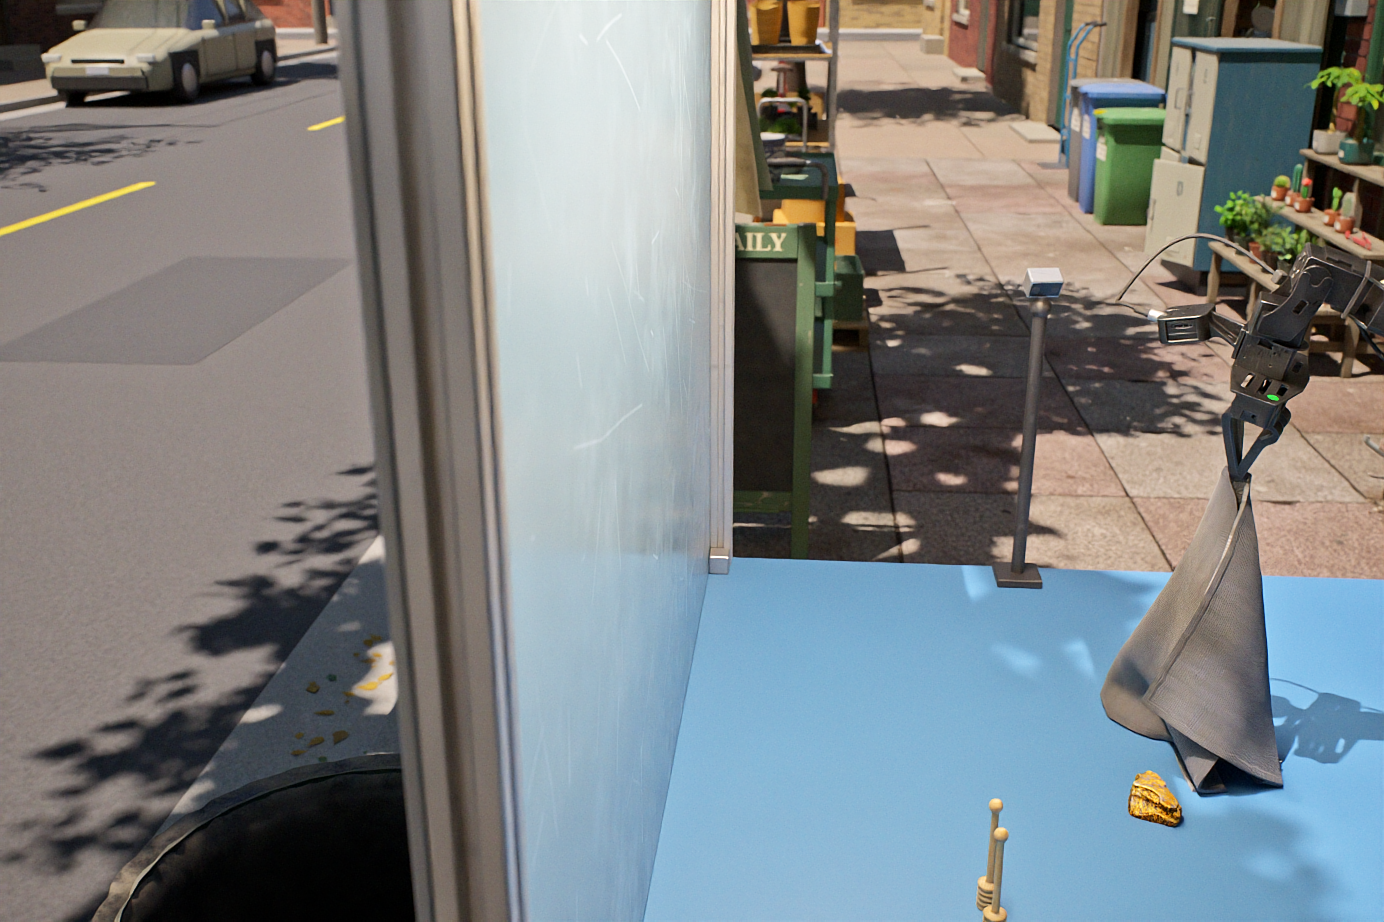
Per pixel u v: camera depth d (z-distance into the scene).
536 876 0.688
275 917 1.398
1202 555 1.312
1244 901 1.193
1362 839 1.277
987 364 5.718
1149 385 5.426
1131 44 10.537
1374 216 6.135
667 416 1.256
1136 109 8.665
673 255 1.268
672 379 1.292
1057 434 4.863
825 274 4.940
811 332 3.553
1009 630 1.682
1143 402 5.216
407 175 0.401
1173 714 1.329
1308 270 1.167
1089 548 3.913
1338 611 1.728
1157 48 9.532
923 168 11.239
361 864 1.427
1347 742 1.437
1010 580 1.793
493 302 0.436
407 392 0.422
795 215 6.496
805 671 1.586
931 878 1.226
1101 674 1.577
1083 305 6.704
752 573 1.843
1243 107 6.515
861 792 1.354
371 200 0.403
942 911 1.183
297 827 1.386
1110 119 8.451
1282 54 6.416
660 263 1.163
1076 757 1.412
